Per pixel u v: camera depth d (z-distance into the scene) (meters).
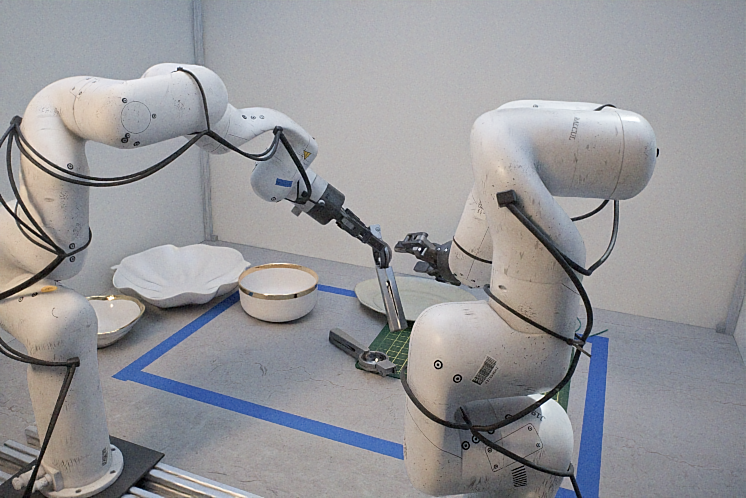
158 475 0.931
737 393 1.262
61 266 0.778
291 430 1.098
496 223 0.539
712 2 1.318
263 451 1.041
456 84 1.578
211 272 1.700
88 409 0.852
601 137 0.542
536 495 0.598
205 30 1.787
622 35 1.404
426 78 1.601
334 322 1.501
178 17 1.707
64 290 0.813
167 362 1.295
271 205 1.900
